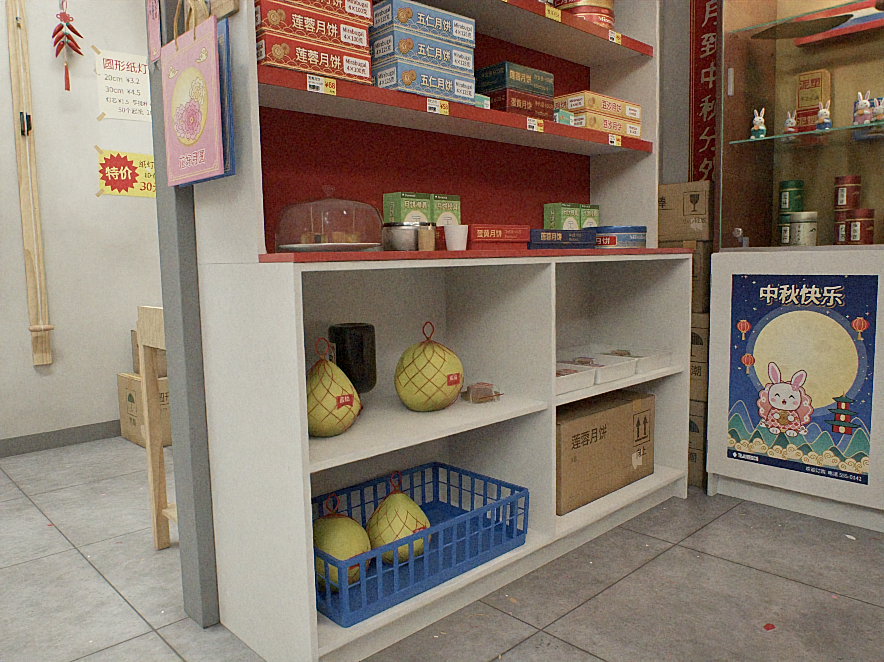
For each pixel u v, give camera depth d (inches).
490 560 61.75
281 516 48.97
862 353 72.22
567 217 84.26
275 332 47.18
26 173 110.11
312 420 52.81
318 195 62.68
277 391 47.72
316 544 54.82
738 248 81.79
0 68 107.17
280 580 50.01
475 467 73.78
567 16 71.55
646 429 83.06
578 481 73.54
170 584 66.08
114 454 111.84
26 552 73.85
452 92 60.50
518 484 69.40
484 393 65.88
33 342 112.47
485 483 68.67
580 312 92.82
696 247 88.04
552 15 69.78
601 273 92.38
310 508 46.88
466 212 76.22
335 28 51.58
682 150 104.12
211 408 56.09
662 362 82.84
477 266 70.88
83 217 117.30
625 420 79.42
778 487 82.20
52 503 89.13
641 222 87.28
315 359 63.68
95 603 62.48
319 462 47.81
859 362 72.51
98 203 118.85
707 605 59.96
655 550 71.49
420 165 71.06
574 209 85.17
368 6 53.61
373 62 57.91
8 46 107.51
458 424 57.72
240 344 51.22
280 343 46.81
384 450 51.87
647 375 78.77
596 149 86.50
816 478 76.79
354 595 55.59
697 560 68.87
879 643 53.16
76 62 114.81
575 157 89.70
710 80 99.73
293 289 44.93
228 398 53.57
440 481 73.63
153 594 64.10
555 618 58.53
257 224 47.88
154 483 73.31
